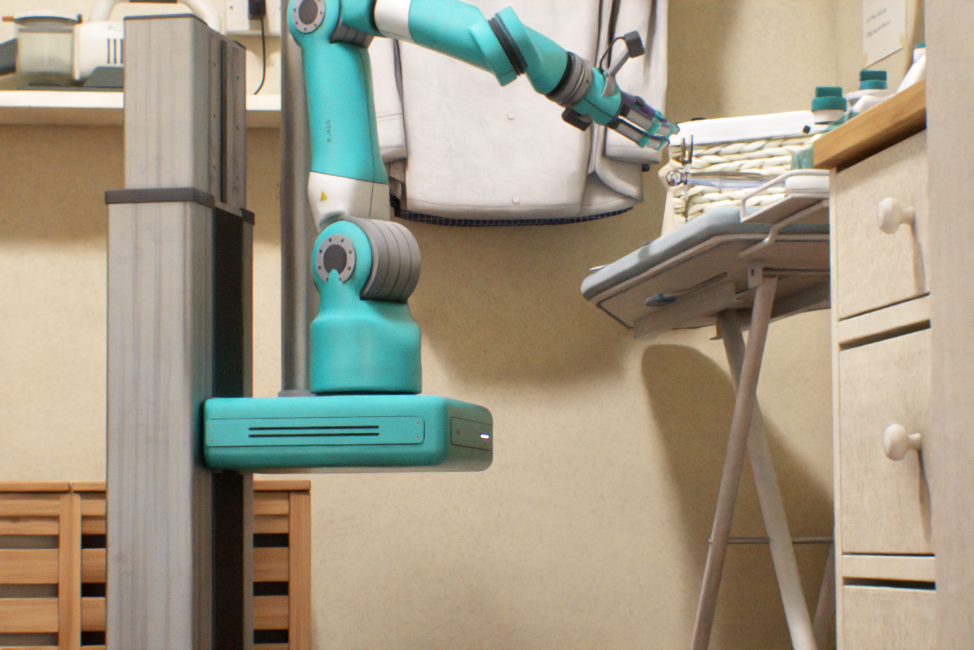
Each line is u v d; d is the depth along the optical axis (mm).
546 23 3925
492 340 4057
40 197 3978
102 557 3539
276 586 3583
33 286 3966
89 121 3954
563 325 4074
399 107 3857
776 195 3181
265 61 3897
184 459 3073
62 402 3960
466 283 4057
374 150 3188
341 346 3114
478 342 4053
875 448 2366
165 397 3083
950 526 1422
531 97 3910
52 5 4001
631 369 4083
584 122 3141
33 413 3953
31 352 3959
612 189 3945
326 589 3994
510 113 3898
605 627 4049
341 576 3999
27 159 3979
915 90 2205
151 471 3079
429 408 3051
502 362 4056
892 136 2318
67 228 3980
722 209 2832
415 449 3051
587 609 4047
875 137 2327
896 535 2302
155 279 3095
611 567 4057
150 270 3097
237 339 3256
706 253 2977
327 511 4003
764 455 3390
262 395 4002
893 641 2310
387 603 4005
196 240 3102
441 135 3862
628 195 3938
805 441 4113
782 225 2758
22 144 3980
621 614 4053
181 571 3065
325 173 3165
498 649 4023
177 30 3125
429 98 3862
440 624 4014
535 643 4032
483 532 4033
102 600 3534
